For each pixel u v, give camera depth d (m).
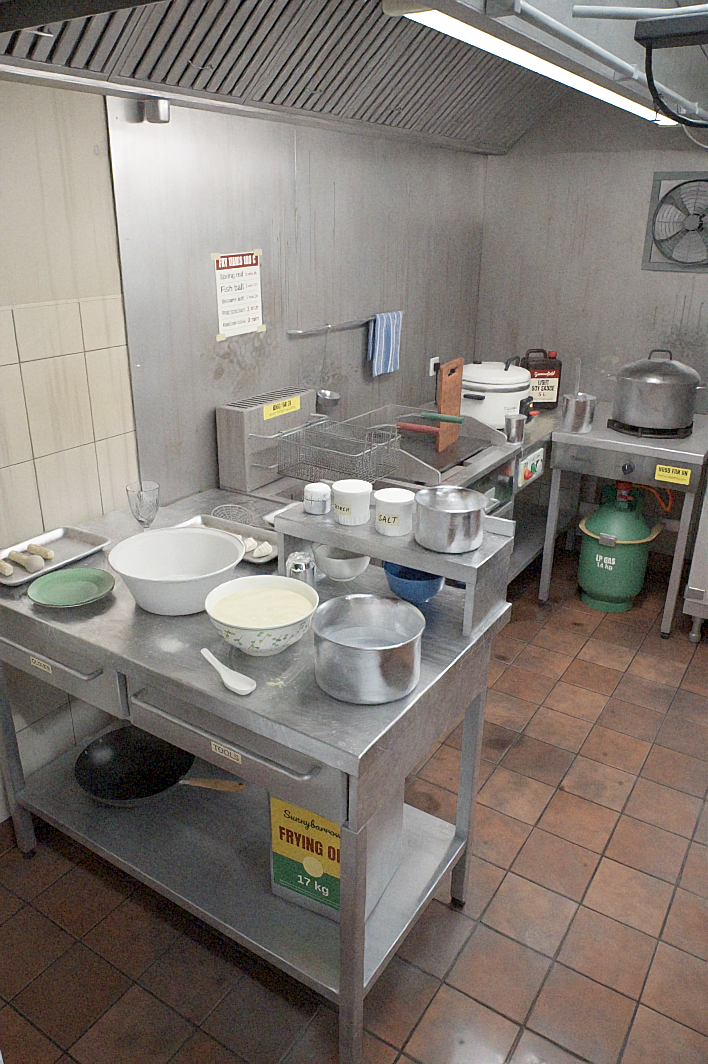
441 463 2.838
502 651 3.291
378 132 2.858
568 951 1.944
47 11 1.223
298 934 1.708
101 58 1.782
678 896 2.103
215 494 2.574
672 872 2.181
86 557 1.976
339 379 3.167
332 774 1.346
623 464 3.236
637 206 3.559
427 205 3.466
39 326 1.973
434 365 3.818
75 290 2.039
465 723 1.855
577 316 3.862
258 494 2.571
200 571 1.865
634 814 2.395
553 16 1.376
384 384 3.481
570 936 1.985
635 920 2.032
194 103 2.123
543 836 2.307
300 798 1.414
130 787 2.140
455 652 1.559
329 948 1.676
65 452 2.123
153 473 2.404
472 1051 1.707
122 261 2.134
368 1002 1.814
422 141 3.176
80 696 1.726
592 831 2.328
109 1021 1.765
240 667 1.502
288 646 1.577
